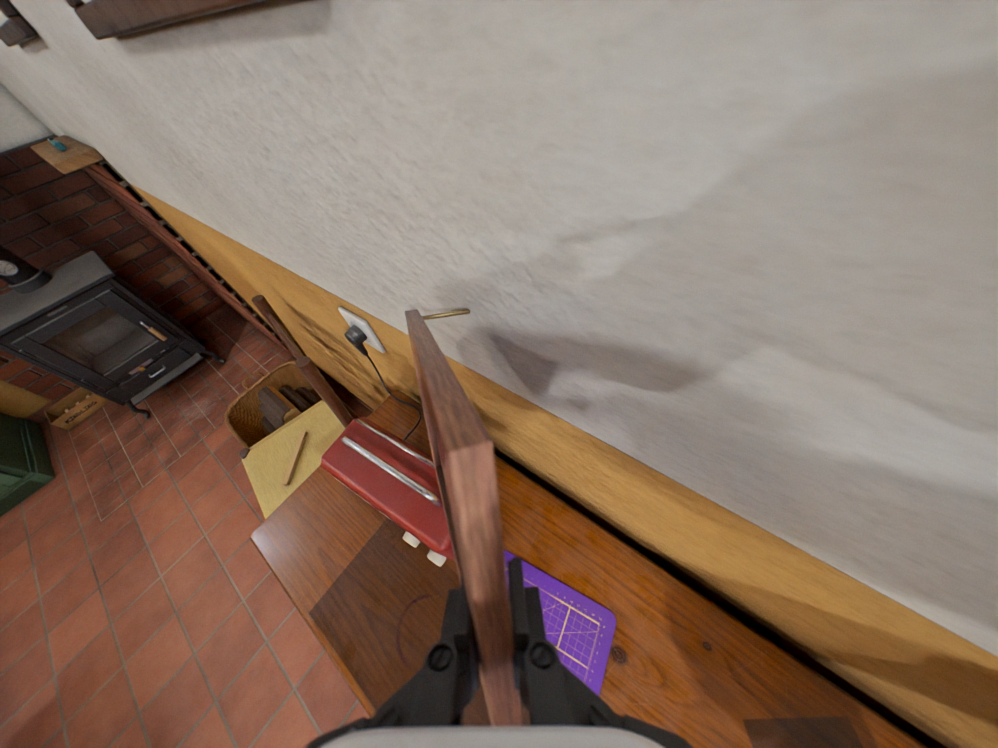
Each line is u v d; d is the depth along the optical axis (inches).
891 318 4.80
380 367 30.15
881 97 3.52
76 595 53.07
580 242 7.17
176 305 89.23
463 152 7.38
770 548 11.22
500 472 22.24
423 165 8.44
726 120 4.38
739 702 14.40
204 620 48.09
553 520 19.94
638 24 4.25
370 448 18.22
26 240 65.94
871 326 5.01
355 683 16.74
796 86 3.82
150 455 67.89
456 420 3.77
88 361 71.71
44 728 43.24
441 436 3.56
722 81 4.15
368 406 63.86
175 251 70.63
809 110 3.88
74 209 68.98
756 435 8.00
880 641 11.12
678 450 10.47
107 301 60.68
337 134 9.70
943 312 4.41
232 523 56.46
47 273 61.13
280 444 43.74
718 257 5.66
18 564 57.86
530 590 5.68
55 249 69.26
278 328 32.68
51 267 69.83
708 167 4.86
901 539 7.54
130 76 16.72
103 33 13.14
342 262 16.99
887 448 6.22
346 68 7.73
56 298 56.17
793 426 7.16
